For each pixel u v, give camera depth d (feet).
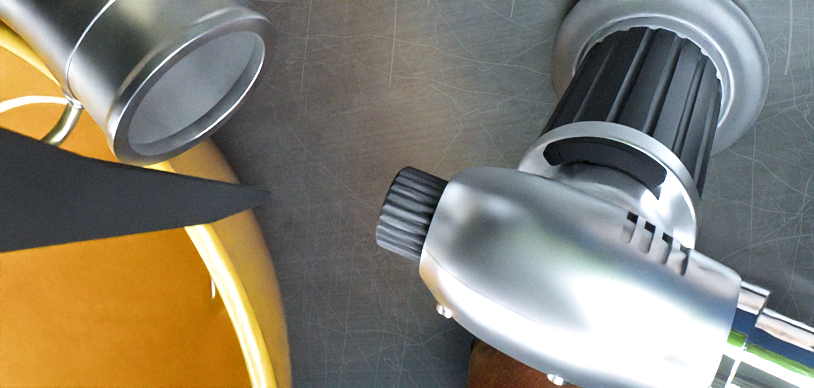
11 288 1.527
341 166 1.239
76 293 1.460
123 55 0.702
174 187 0.487
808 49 0.949
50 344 1.510
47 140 0.839
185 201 0.492
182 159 0.993
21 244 0.419
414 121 1.174
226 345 1.315
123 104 0.694
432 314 1.229
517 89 1.101
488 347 1.082
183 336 1.374
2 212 0.412
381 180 1.216
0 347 1.537
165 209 0.482
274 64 1.249
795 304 1.014
